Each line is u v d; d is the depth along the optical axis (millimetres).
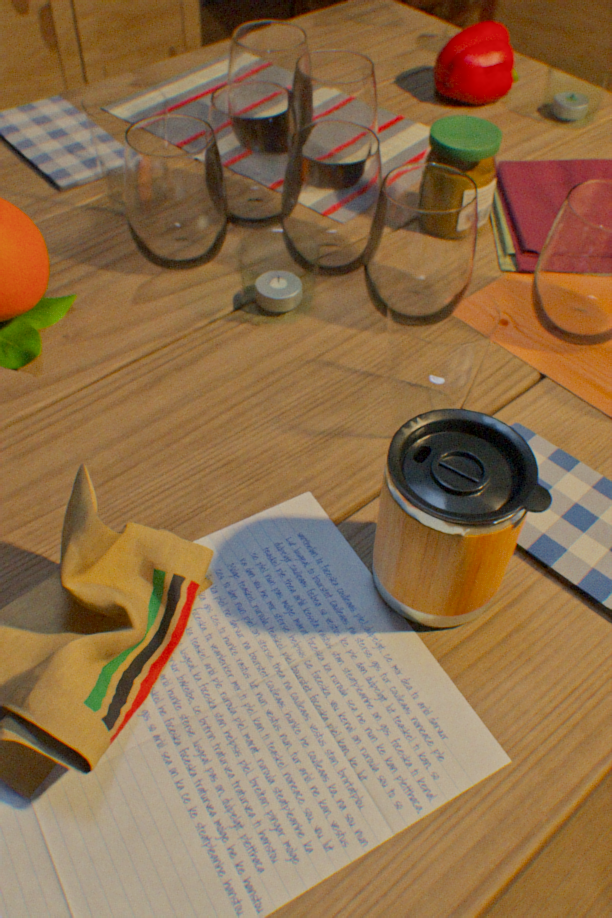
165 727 447
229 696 460
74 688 410
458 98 924
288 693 462
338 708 457
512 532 433
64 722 397
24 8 2098
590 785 435
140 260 729
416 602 474
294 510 548
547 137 898
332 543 531
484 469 443
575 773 437
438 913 391
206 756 437
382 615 497
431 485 439
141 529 488
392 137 885
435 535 425
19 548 522
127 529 484
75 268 719
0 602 496
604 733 452
